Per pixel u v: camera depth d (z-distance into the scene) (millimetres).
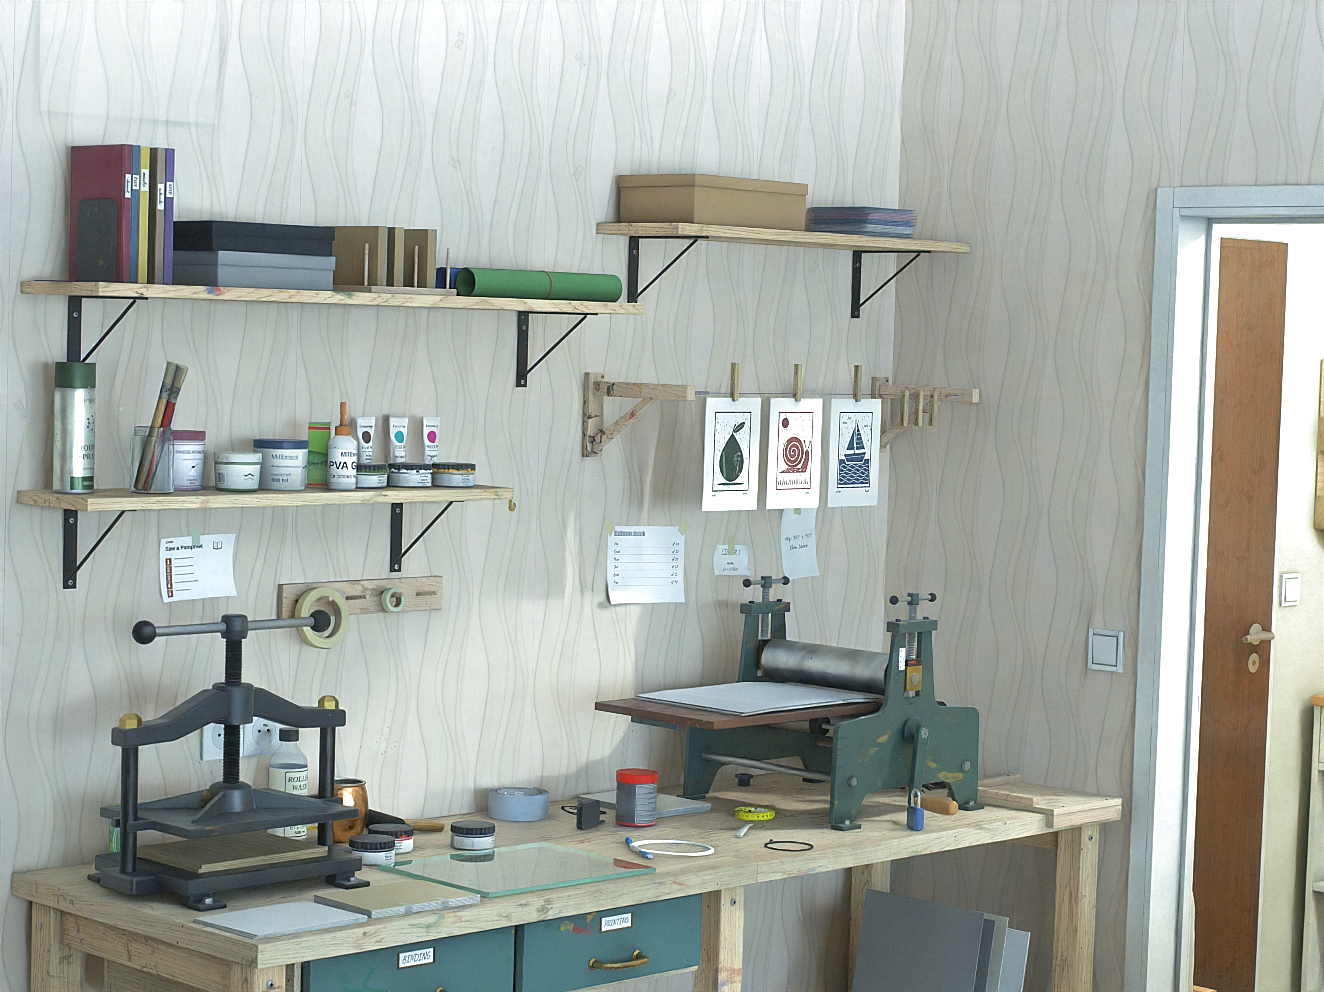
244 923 4113
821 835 5025
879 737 5158
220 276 4432
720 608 5594
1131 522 5501
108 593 4561
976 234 5757
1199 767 6793
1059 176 5606
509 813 5069
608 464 5348
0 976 4460
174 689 4666
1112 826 5548
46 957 4431
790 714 5041
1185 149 5394
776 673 5411
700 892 4654
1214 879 6872
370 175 4892
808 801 5386
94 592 4542
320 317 4834
